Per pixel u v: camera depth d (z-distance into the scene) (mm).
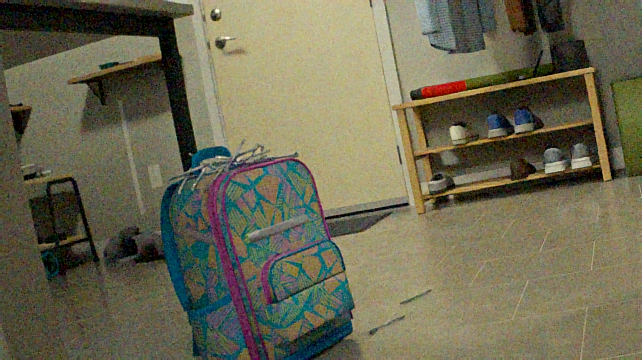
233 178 1401
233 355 1384
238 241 1382
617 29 3601
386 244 2753
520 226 2633
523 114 3329
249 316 1381
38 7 1235
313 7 3638
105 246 3605
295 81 3678
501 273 1997
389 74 3643
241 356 1389
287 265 1436
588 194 3066
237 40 3667
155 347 1789
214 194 1376
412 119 3675
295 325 1422
